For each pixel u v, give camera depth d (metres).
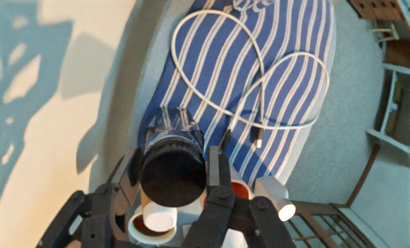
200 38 0.209
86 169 0.237
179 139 0.105
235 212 0.077
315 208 1.725
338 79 1.205
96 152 0.276
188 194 0.107
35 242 0.092
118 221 0.088
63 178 0.158
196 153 0.104
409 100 1.082
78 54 0.116
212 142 0.292
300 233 1.185
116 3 0.129
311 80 0.273
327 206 1.916
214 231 0.060
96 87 0.198
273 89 0.269
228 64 0.236
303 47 0.239
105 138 0.317
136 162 0.109
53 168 0.131
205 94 0.252
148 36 0.388
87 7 0.083
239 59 0.235
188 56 0.219
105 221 0.062
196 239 0.057
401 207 1.217
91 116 0.213
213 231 0.060
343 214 1.793
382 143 1.537
